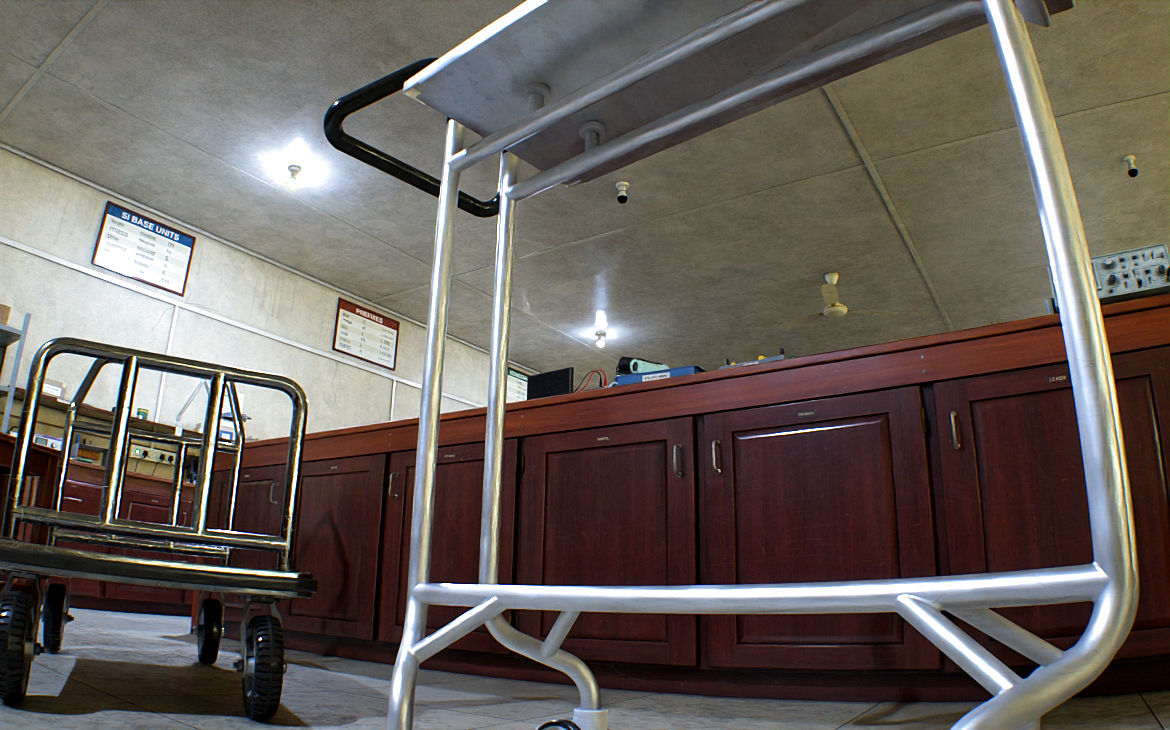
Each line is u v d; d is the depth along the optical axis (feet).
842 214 18.020
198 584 4.314
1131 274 5.993
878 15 2.708
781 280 21.891
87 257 16.461
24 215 15.217
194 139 15.179
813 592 1.858
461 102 3.324
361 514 9.066
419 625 2.794
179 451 7.352
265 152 15.753
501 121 3.462
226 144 15.409
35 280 15.302
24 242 15.163
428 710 5.233
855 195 17.132
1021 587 1.531
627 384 7.465
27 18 11.200
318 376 21.896
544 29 2.869
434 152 15.847
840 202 17.472
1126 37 11.257
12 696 3.468
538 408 8.006
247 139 15.257
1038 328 5.478
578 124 3.478
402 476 8.845
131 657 6.662
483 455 8.238
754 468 6.491
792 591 1.898
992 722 1.307
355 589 8.782
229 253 19.925
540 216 18.526
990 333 5.666
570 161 3.479
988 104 13.545
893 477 5.834
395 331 24.808
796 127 14.703
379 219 18.730
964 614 1.957
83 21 11.453
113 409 15.993
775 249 19.970
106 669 5.585
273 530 9.974
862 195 17.117
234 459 7.643
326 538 9.309
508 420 8.189
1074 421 5.146
